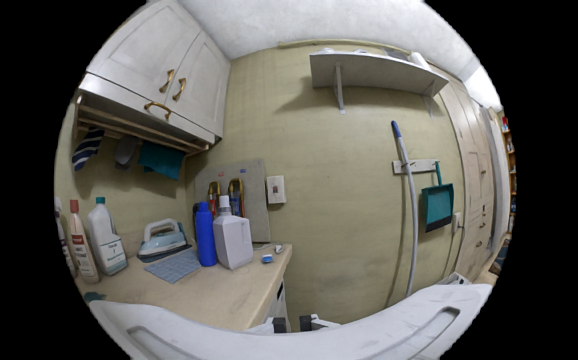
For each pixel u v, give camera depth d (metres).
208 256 0.398
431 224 0.435
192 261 0.418
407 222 0.520
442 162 0.470
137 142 0.353
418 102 0.503
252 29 0.511
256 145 0.682
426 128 0.497
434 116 0.476
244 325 0.164
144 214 0.463
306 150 0.633
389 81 0.484
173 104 0.368
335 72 0.497
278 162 0.656
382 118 0.560
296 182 0.637
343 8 0.303
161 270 0.301
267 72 0.693
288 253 0.534
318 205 0.614
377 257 0.545
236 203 0.590
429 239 0.477
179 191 0.724
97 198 0.168
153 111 0.284
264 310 0.238
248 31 0.523
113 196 0.295
